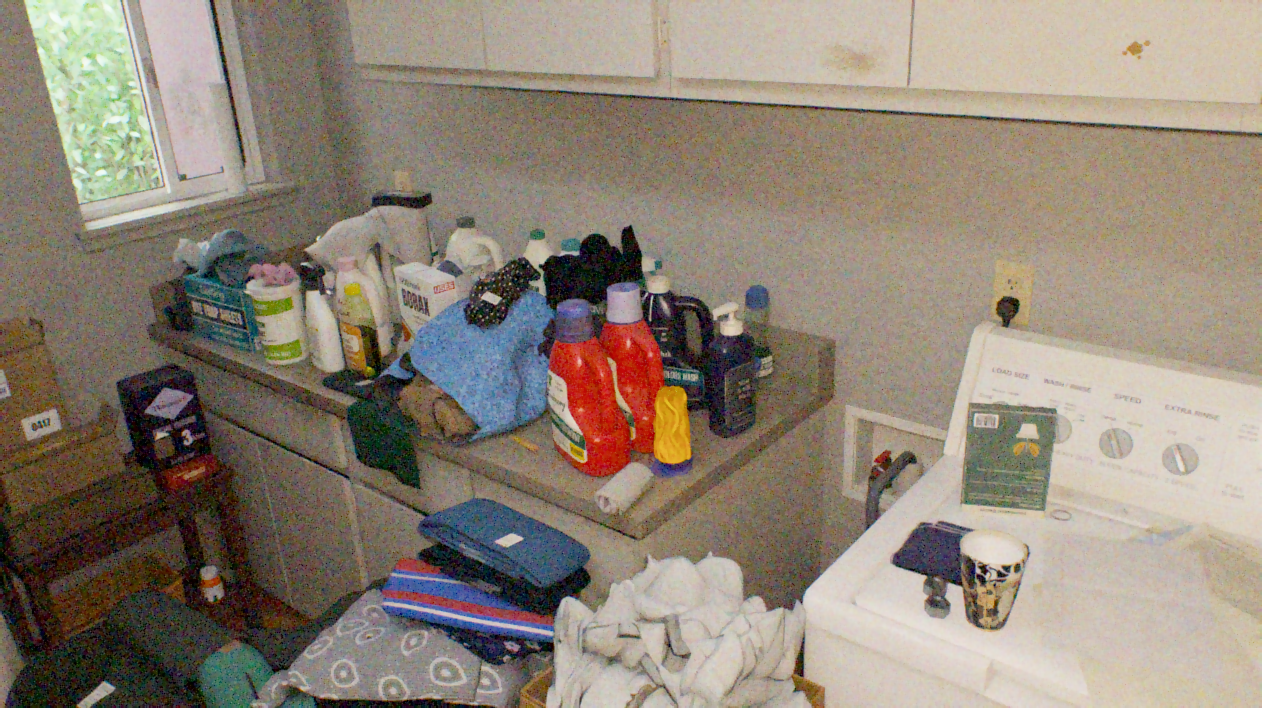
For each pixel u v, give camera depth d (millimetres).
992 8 1326
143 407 2386
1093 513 1563
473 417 1899
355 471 2242
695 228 2191
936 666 1286
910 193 1839
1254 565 1404
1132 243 1619
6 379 2273
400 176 2806
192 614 1730
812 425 2090
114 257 2560
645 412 1803
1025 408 1499
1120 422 1590
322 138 2963
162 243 2650
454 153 2631
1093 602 1341
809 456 2110
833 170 1925
